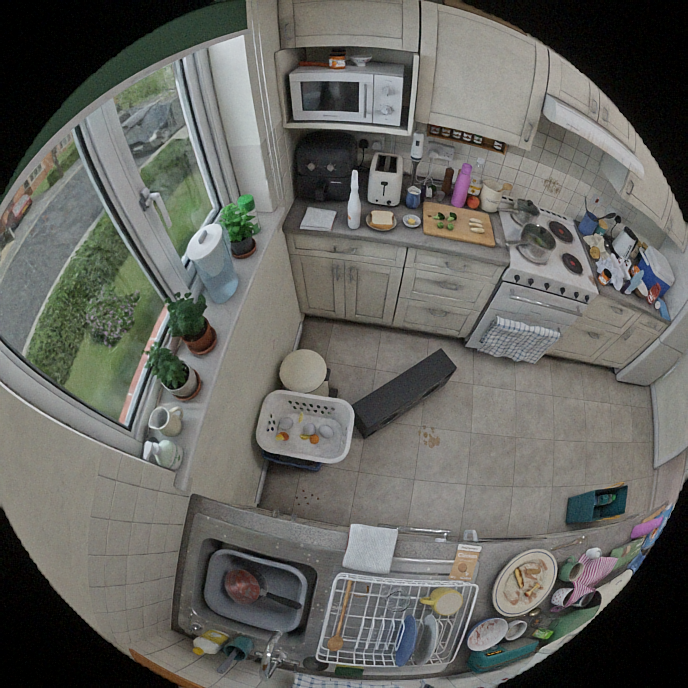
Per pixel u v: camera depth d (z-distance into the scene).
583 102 0.669
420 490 1.783
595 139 0.739
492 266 1.462
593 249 1.399
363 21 0.700
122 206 0.639
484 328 1.876
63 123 0.217
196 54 0.602
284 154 1.304
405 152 1.576
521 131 1.003
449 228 1.429
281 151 1.259
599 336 1.685
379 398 1.771
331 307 2.071
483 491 1.753
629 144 0.670
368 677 0.628
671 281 1.140
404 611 0.752
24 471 0.293
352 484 1.815
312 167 1.367
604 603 0.462
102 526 0.503
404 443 1.918
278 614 0.877
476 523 1.663
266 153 1.114
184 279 1.047
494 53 0.685
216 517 0.921
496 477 1.786
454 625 0.719
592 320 1.570
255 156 1.089
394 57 1.048
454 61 0.803
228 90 0.815
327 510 1.746
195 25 0.344
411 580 0.802
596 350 1.824
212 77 0.751
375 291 1.848
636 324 1.439
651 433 1.762
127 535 0.595
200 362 1.021
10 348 0.369
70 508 0.408
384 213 1.476
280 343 1.842
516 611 0.686
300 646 0.706
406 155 1.593
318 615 0.768
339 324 2.304
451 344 2.216
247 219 1.111
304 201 1.585
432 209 1.519
